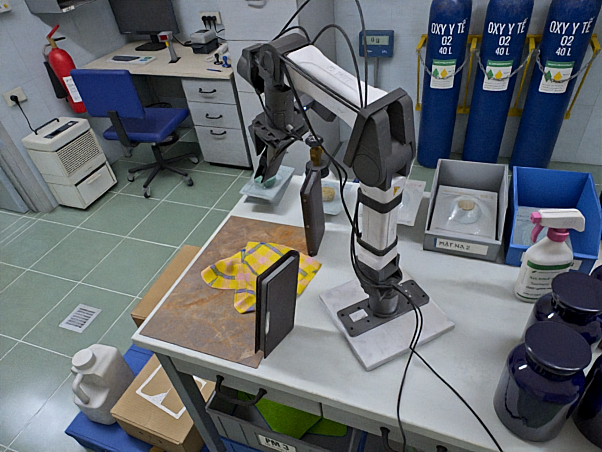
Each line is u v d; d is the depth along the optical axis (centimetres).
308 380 81.8
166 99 371.9
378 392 78.7
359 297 94.5
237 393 131.9
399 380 80.1
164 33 276.3
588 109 260.2
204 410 120.9
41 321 219.5
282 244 112.5
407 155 66.9
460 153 305.3
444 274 99.4
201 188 302.2
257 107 268.8
